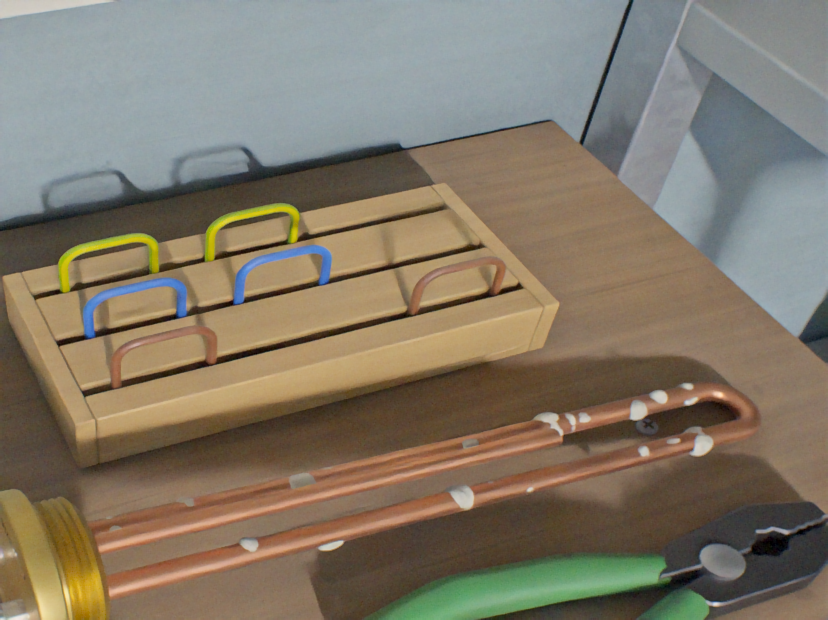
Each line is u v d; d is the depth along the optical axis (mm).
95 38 481
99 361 441
